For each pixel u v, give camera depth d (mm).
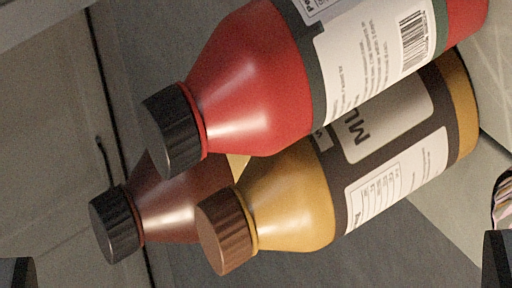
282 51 707
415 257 2602
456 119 800
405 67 743
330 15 716
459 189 866
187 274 4205
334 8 718
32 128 4248
